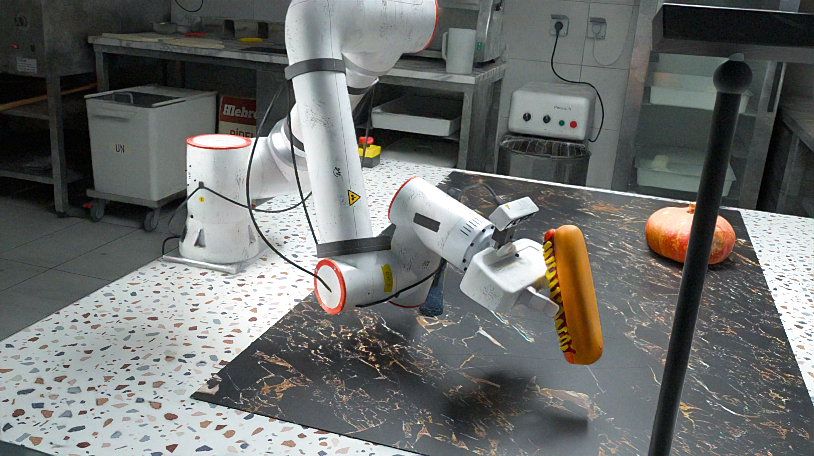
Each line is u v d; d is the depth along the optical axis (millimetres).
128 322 1172
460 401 1014
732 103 574
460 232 1055
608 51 3734
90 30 3766
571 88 3533
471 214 1074
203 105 3932
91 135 3670
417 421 961
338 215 1074
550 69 3840
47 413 927
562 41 3786
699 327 1294
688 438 966
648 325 1288
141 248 3498
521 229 1746
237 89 4392
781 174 2948
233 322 1197
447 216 1068
